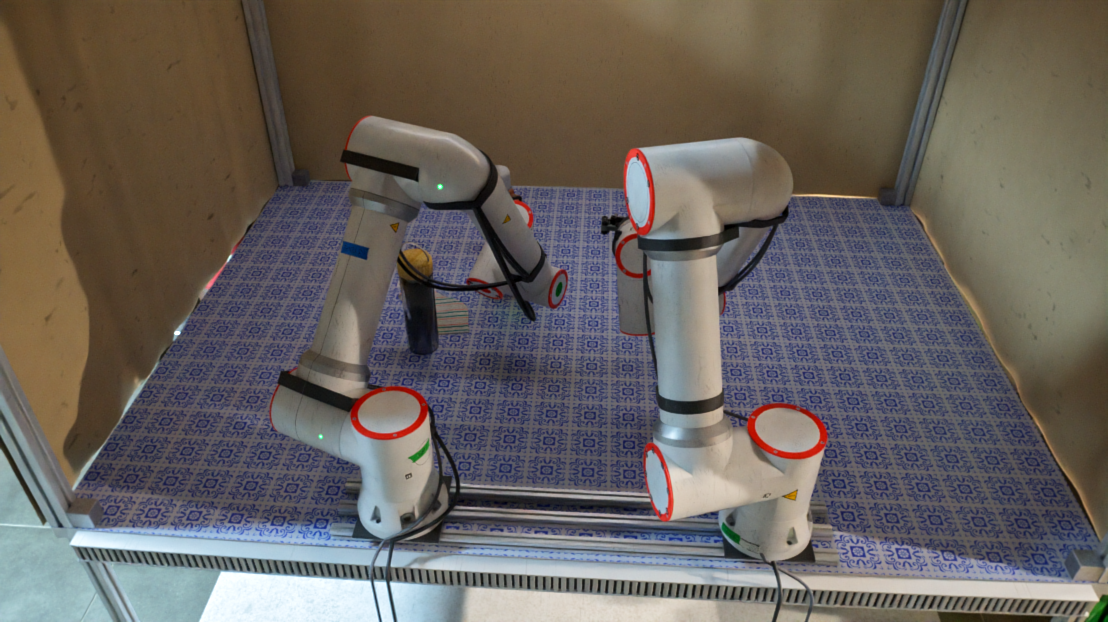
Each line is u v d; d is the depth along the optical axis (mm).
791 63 2101
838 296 1921
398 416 1255
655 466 1224
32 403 1337
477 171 1266
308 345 1777
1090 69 1444
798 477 1211
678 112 2199
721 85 2146
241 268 2018
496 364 1726
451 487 1434
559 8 2057
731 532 1317
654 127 2223
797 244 2104
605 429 1573
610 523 1369
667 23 2058
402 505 1306
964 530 1377
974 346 1772
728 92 2155
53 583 2277
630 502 1408
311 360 1301
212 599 1979
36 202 1323
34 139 1320
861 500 1431
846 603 1309
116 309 1574
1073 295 1467
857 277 1984
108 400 1549
